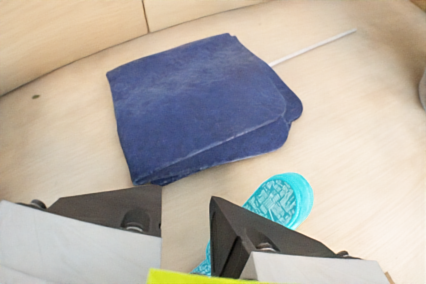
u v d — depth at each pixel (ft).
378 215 0.683
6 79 0.978
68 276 0.180
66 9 0.904
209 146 0.790
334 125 0.845
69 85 1.009
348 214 0.693
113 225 0.253
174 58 0.988
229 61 0.959
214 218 0.426
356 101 0.893
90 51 1.076
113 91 0.909
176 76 0.938
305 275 0.235
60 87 1.009
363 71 0.970
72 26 0.964
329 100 0.899
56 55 1.018
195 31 1.128
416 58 1.015
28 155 0.851
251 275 0.238
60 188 0.782
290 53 1.029
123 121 0.834
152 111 0.844
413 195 0.701
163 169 0.769
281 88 0.916
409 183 0.722
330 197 0.723
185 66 0.966
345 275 0.243
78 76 1.032
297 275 0.234
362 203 0.705
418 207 0.680
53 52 1.003
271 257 0.248
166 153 0.785
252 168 0.784
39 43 0.947
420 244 0.623
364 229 0.667
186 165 0.772
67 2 0.886
